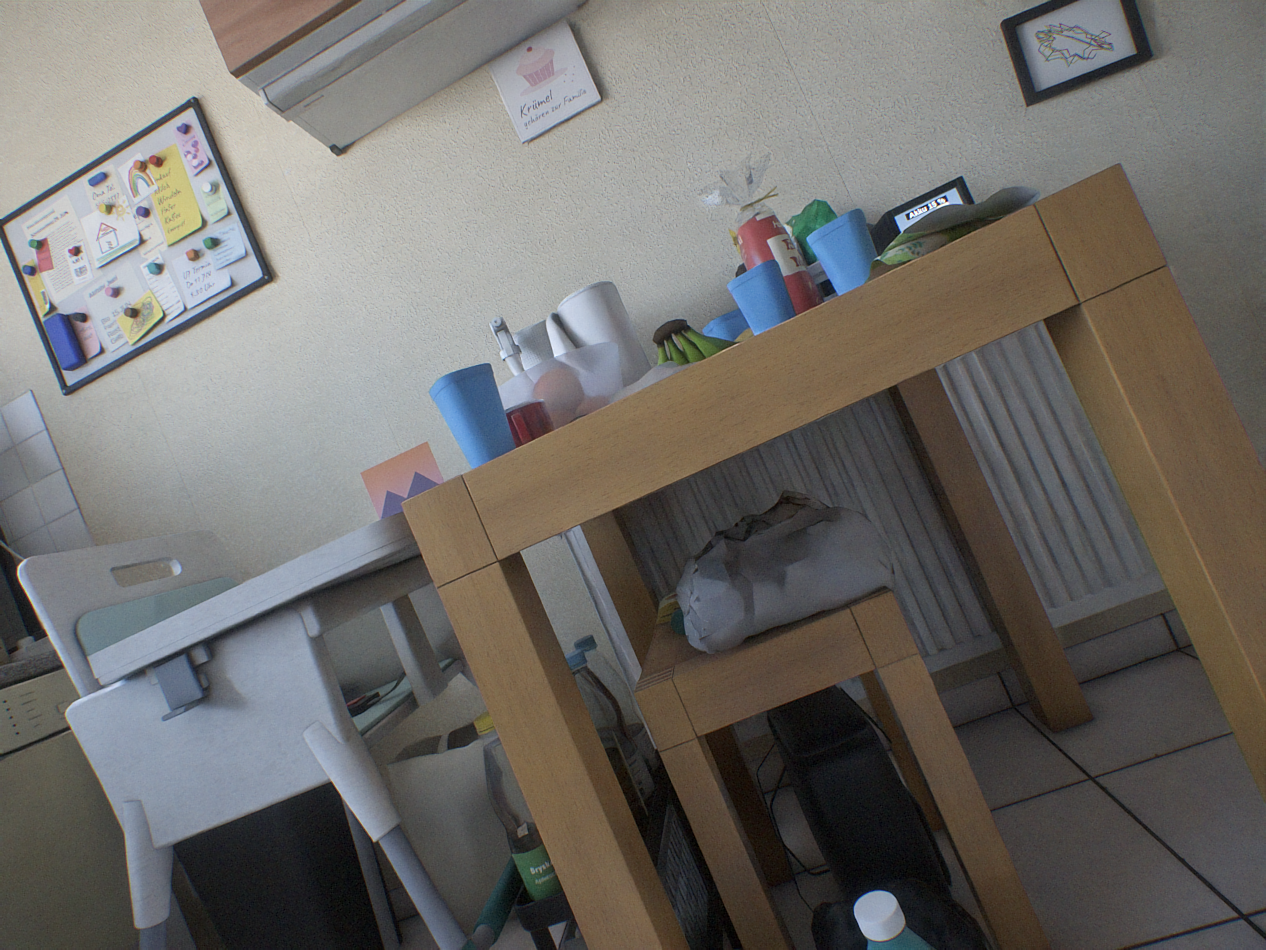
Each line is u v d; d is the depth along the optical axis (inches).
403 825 59.73
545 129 54.67
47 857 50.05
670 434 24.17
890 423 49.39
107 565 36.33
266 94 48.08
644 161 53.94
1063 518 47.66
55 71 62.85
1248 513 21.19
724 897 31.16
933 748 29.63
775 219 36.48
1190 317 21.25
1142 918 29.95
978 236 22.21
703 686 31.03
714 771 31.70
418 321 57.70
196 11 60.15
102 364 62.80
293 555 60.56
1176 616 48.43
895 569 49.71
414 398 58.03
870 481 49.92
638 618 49.84
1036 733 46.29
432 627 42.58
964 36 49.63
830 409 23.21
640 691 31.48
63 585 33.61
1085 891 32.54
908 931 22.44
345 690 42.77
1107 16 47.63
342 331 58.93
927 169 50.40
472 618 25.72
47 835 50.62
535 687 25.39
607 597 53.48
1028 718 48.42
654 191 53.89
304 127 53.80
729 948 39.13
